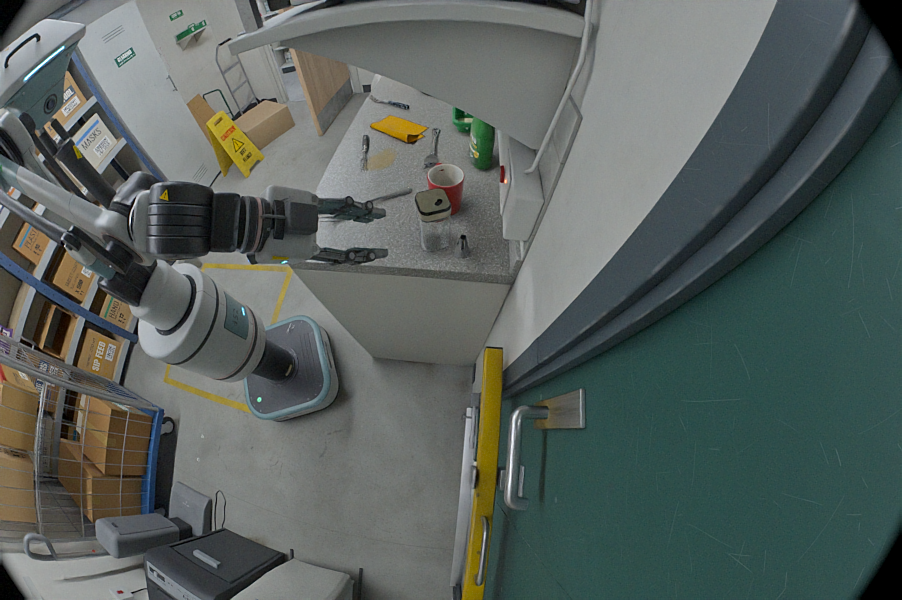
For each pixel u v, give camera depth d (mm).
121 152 1175
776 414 68
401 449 1229
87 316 962
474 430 975
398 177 705
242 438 1211
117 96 809
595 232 237
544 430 394
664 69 111
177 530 759
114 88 753
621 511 169
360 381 1368
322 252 328
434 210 483
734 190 80
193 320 554
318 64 1840
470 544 419
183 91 1671
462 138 782
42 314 684
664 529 116
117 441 743
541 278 405
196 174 1839
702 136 97
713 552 71
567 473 287
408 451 1226
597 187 231
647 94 136
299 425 1262
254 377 1165
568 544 232
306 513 1070
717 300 120
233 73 2200
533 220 417
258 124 2062
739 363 99
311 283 693
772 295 80
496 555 502
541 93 288
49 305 713
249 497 1075
